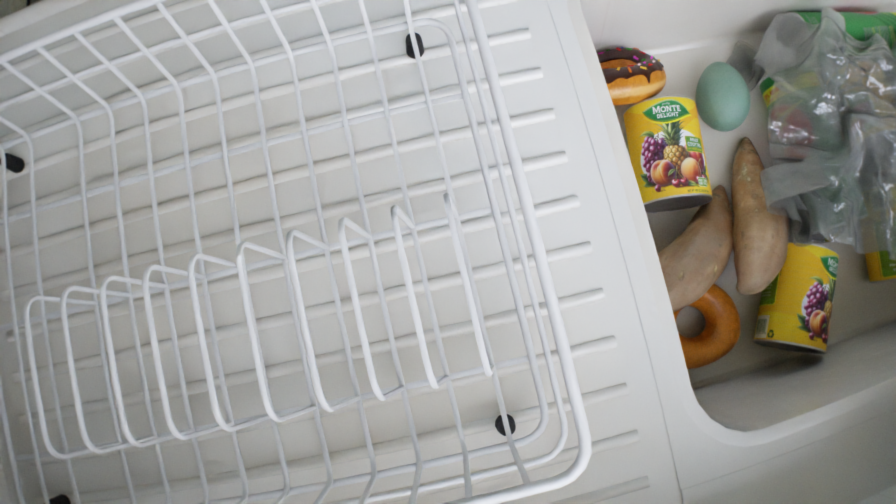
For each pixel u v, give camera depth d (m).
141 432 0.405
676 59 0.643
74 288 0.333
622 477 0.399
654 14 0.572
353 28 0.449
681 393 0.408
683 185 0.544
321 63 0.448
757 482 0.396
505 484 0.399
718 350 0.554
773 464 0.398
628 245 0.425
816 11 0.618
